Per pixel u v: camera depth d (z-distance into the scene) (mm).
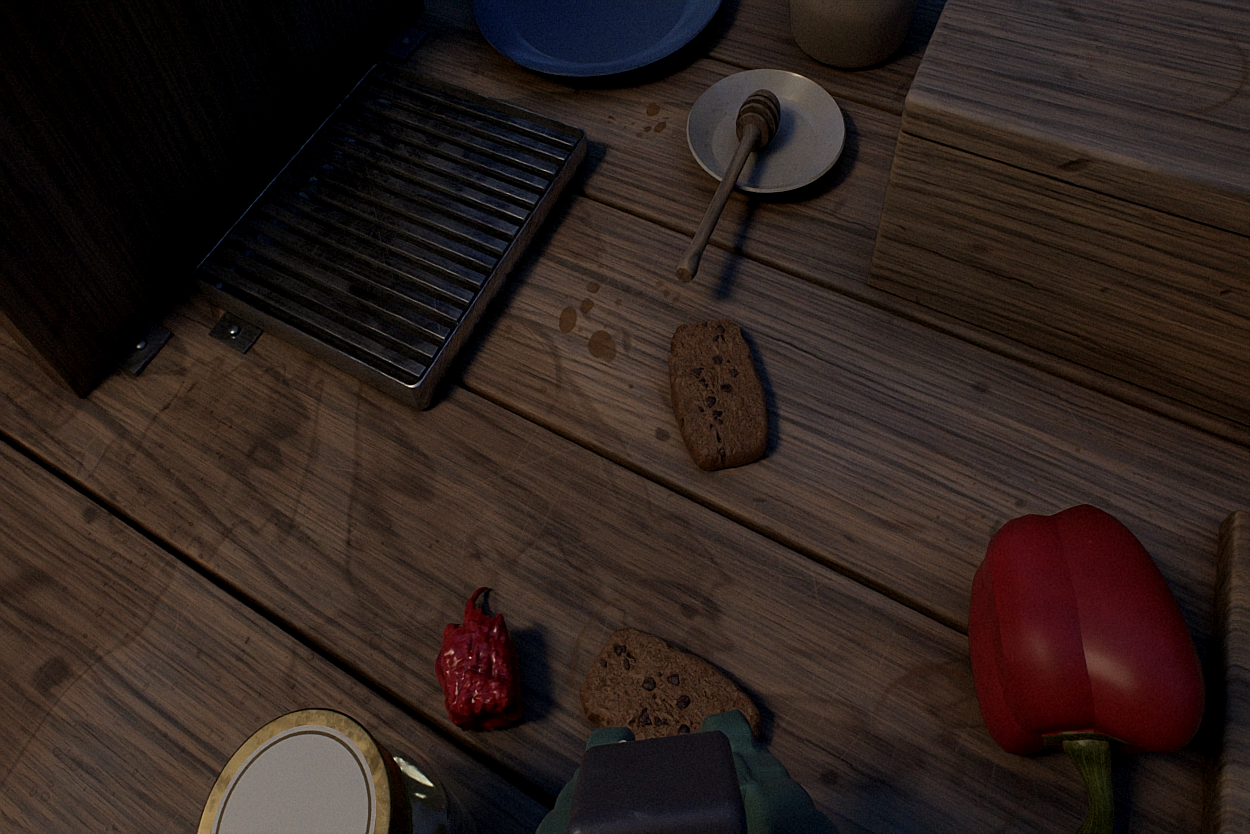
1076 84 365
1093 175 351
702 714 341
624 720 343
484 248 500
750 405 415
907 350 439
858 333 447
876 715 348
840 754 342
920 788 333
